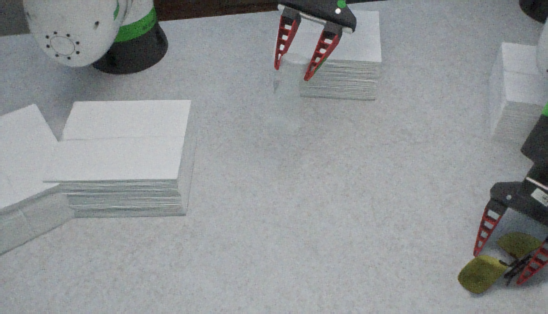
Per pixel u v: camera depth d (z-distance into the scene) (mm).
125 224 716
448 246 684
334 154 799
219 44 999
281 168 781
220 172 778
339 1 647
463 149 802
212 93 901
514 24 1029
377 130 833
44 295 645
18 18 1654
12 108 883
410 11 1067
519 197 606
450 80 915
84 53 709
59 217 706
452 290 641
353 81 857
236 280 655
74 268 670
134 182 670
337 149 806
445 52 971
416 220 713
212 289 647
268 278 656
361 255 677
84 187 676
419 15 1057
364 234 699
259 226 710
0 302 640
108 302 637
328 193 747
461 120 846
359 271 661
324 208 729
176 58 971
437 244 686
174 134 724
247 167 784
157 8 2565
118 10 735
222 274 661
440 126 837
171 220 719
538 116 764
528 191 518
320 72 849
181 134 724
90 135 726
